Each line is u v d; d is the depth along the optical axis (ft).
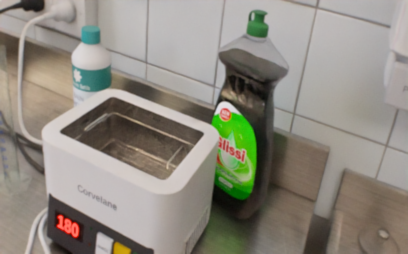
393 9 1.733
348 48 1.880
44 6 2.505
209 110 2.292
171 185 1.407
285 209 2.100
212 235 1.878
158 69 2.425
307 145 2.087
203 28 2.190
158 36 2.343
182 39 2.275
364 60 1.865
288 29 1.979
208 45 2.212
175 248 1.516
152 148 1.921
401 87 1.531
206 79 2.293
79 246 1.629
